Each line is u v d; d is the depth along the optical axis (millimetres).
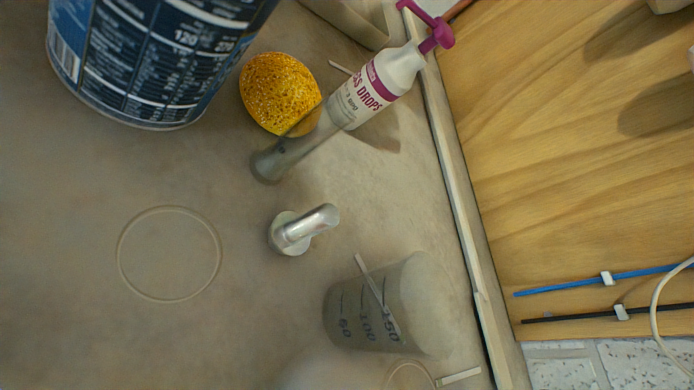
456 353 325
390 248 309
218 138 219
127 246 161
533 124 453
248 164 229
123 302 152
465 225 411
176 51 139
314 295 229
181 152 197
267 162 241
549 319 389
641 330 337
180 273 173
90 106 170
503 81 498
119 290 152
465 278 392
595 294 370
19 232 136
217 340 175
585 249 385
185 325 167
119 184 168
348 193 294
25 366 124
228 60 160
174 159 193
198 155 204
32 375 125
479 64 534
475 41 547
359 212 295
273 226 206
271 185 236
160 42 134
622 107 381
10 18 160
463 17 574
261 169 235
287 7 329
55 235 143
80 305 141
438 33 237
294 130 247
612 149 381
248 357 183
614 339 368
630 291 349
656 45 367
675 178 337
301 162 266
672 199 336
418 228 357
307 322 217
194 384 160
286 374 195
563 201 410
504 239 456
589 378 379
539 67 461
